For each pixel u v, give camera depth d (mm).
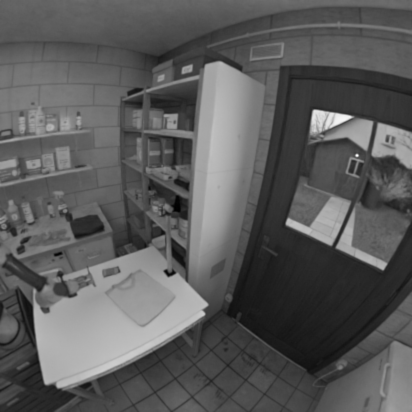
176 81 824
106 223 1329
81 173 1459
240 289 1349
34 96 894
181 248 1333
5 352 271
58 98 1056
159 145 1397
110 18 713
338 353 763
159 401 738
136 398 720
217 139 752
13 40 507
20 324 407
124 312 688
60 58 905
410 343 413
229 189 950
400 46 320
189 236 1018
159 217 1386
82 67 1081
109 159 1625
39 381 333
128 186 1889
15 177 892
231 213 1053
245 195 1098
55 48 827
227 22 844
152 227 1636
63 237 1023
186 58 775
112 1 541
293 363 1061
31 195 1144
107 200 1755
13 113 810
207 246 996
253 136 940
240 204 1092
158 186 1994
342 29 474
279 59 757
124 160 1666
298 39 645
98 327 579
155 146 1372
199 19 829
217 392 857
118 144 1636
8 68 613
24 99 838
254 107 856
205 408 728
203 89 689
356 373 592
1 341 276
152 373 943
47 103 1003
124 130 1490
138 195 1591
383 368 381
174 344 1221
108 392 699
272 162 947
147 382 863
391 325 530
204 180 808
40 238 905
